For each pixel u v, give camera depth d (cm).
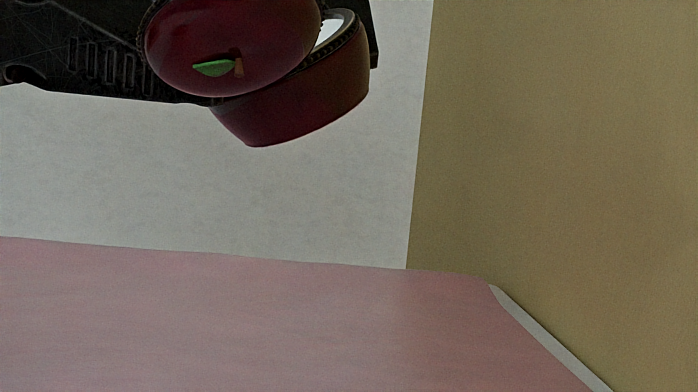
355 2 63.5
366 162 149.1
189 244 148.2
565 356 97.8
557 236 105.2
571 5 106.3
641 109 91.6
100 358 86.3
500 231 119.0
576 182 102.2
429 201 143.0
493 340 99.5
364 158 149.0
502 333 101.6
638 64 92.7
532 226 111.0
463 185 131.2
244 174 148.0
